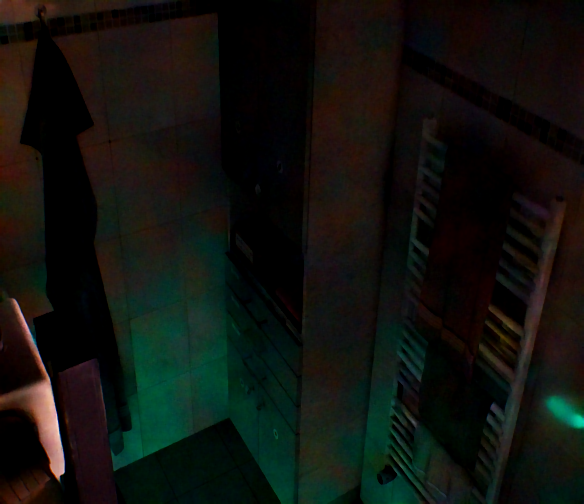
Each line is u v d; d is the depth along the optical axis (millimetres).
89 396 1581
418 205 2049
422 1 1956
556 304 1766
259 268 2658
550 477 1922
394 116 2161
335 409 2614
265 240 2813
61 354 1550
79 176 2336
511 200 1744
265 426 2800
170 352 2933
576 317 1718
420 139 2096
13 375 1441
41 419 1462
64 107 2198
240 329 2695
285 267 2614
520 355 1808
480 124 1862
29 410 1435
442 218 1913
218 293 2947
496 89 1785
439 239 1941
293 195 2146
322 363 2460
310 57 1897
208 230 2782
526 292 1752
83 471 1661
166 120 2479
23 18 2078
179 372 3008
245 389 2820
